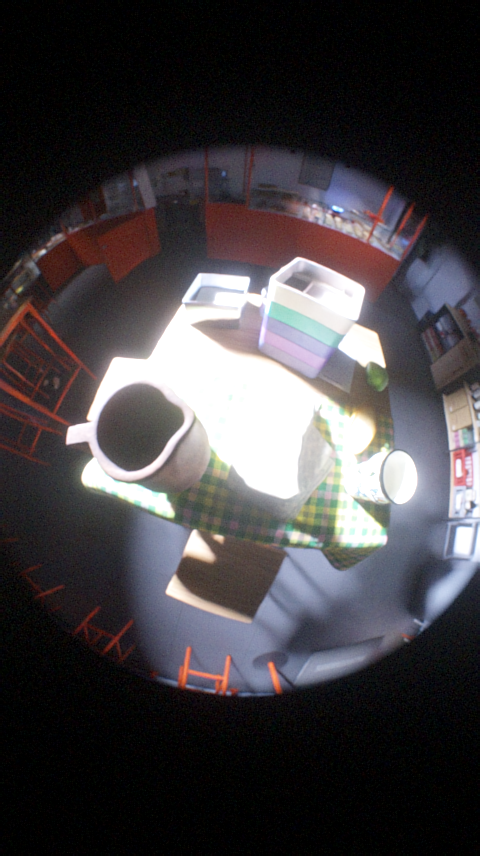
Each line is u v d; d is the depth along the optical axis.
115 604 0.854
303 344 0.326
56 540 0.960
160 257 2.388
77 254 2.074
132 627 0.788
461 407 1.355
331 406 0.378
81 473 1.210
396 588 0.993
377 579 1.048
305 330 0.297
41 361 1.241
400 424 1.573
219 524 0.285
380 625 0.839
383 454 0.246
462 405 1.337
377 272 1.801
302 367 0.380
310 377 0.393
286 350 0.364
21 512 0.955
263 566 0.508
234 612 0.438
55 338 0.893
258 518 0.293
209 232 1.917
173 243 2.642
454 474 1.250
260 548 0.530
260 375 0.392
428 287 2.018
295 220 1.543
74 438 0.154
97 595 0.853
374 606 0.941
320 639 0.841
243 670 0.696
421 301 2.288
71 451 1.259
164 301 1.917
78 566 0.921
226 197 2.250
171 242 2.668
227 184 1.937
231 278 0.415
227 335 0.425
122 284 2.077
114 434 0.194
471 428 1.226
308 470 0.292
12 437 1.194
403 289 2.663
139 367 0.723
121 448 0.211
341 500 0.313
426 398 1.740
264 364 0.403
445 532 1.169
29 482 1.085
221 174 1.586
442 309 1.511
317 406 0.371
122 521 1.131
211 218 1.697
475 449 1.180
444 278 1.555
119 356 1.611
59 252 1.691
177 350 0.402
